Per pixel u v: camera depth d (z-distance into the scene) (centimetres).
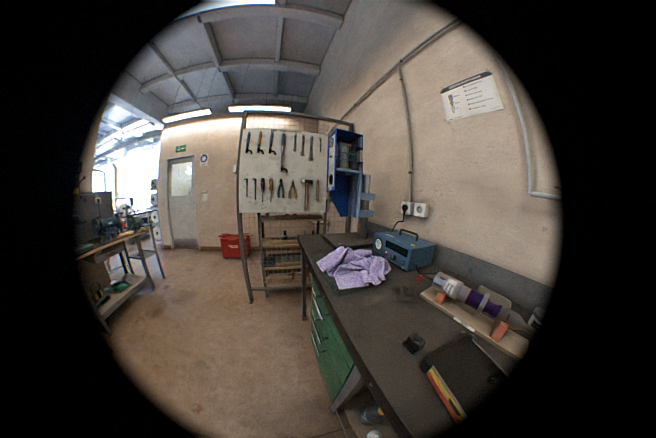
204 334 73.2
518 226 17.5
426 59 33.6
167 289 105.2
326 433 21.0
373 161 103.9
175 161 193.2
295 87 313.1
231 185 238.1
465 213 40.1
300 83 295.6
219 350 64.5
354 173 78.4
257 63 186.1
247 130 99.5
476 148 30.6
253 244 271.4
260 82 272.3
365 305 33.3
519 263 15.8
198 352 55.3
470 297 19.6
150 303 73.1
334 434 20.2
